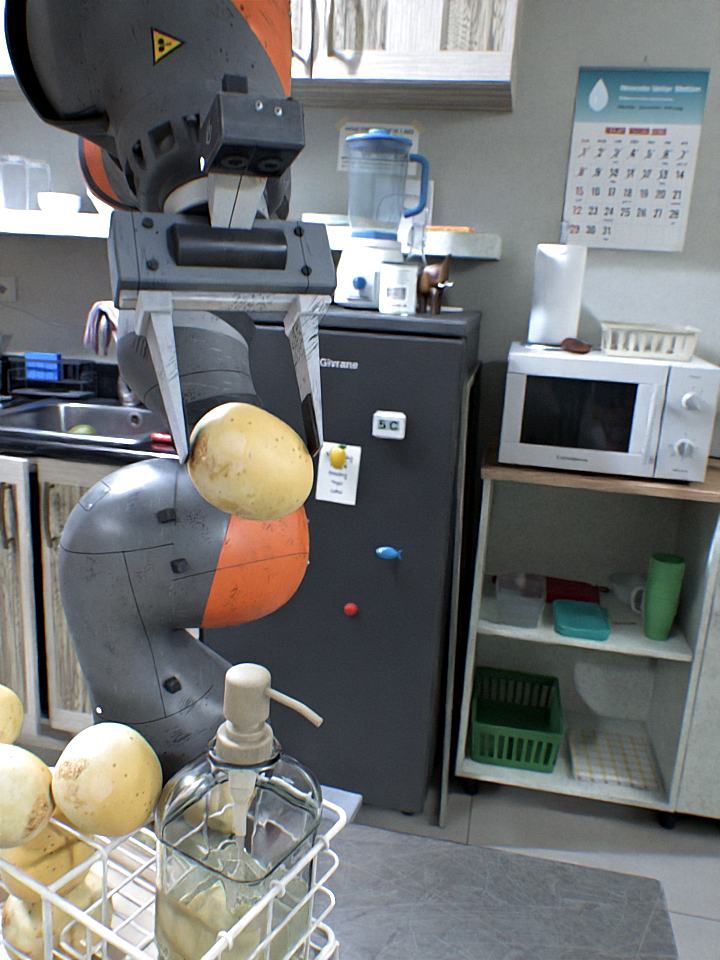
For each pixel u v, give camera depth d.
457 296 2.152
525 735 1.983
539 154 2.031
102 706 0.785
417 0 1.714
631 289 2.062
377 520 1.698
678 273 2.031
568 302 1.859
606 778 1.974
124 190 0.779
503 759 2.016
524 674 2.262
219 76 0.443
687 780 1.890
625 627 1.961
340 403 1.655
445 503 1.661
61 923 0.530
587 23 1.942
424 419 1.628
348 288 1.741
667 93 1.940
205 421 0.423
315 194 2.163
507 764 2.018
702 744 1.862
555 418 1.776
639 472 1.756
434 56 1.733
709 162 1.960
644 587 1.992
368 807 1.978
